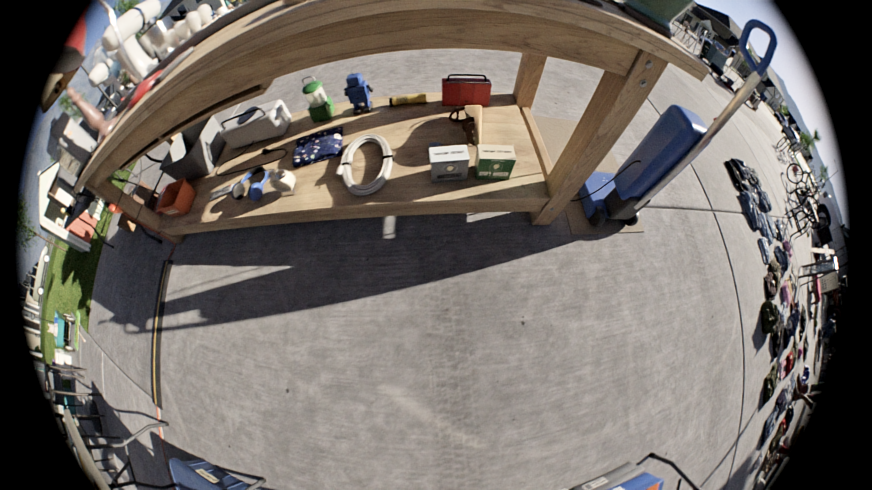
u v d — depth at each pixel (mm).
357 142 898
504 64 1534
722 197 1050
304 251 989
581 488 517
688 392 617
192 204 881
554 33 281
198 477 373
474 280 920
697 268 863
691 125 389
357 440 690
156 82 224
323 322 871
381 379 787
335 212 860
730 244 895
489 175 810
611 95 390
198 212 855
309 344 837
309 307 895
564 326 831
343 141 939
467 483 610
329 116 988
